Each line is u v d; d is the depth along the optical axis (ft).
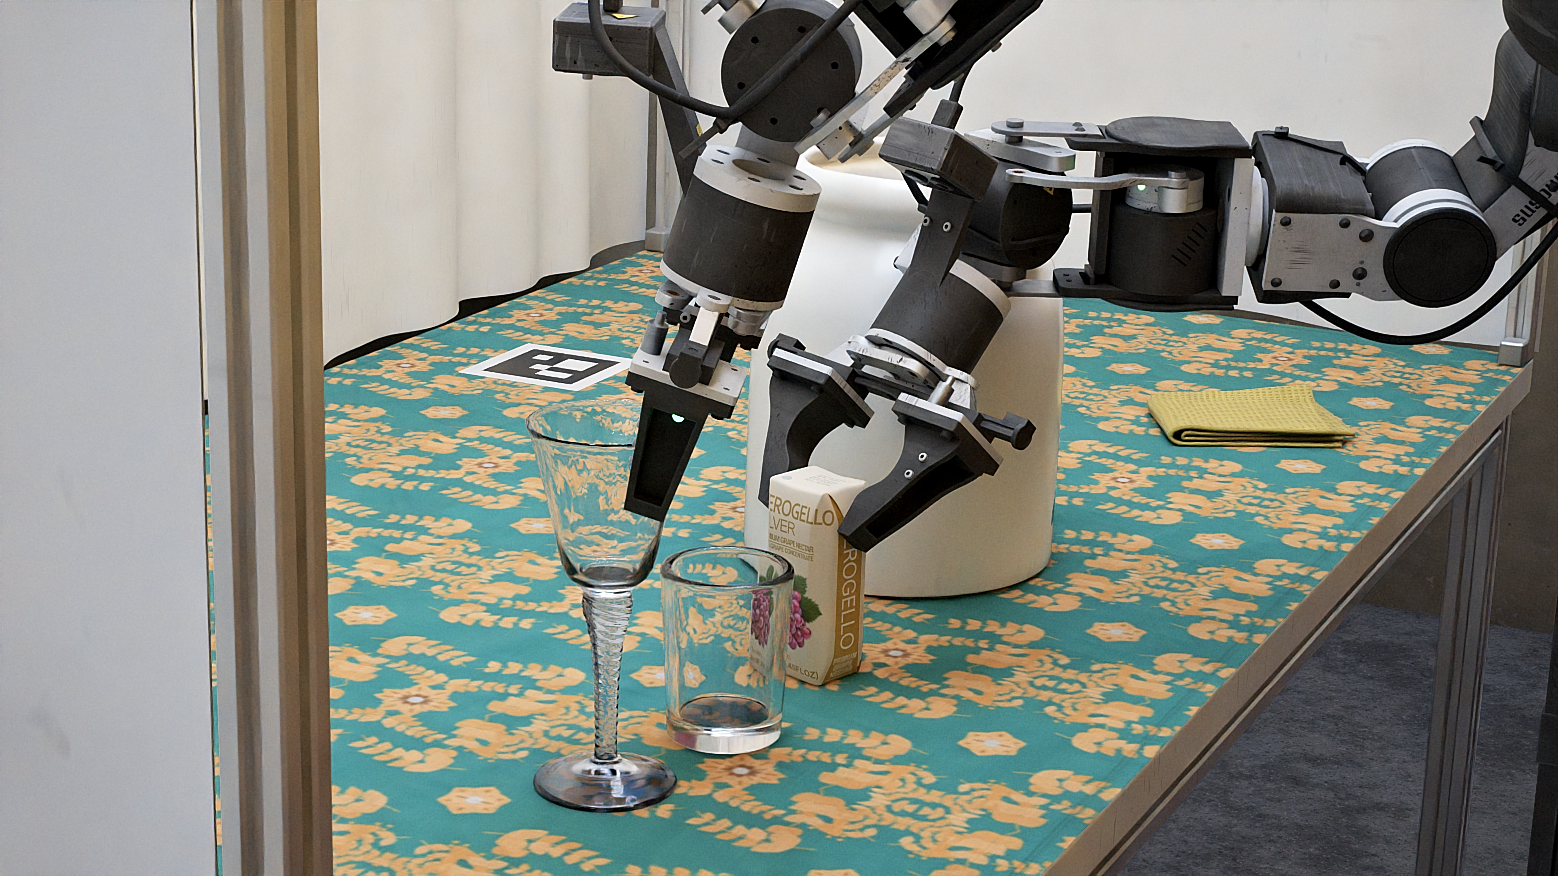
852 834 4.045
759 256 3.853
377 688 4.546
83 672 2.176
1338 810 10.529
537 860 3.931
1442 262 4.644
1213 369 6.687
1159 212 4.679
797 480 4.576
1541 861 4.364
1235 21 7.108
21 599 2.199
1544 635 12.463
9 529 2.187
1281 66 7.069
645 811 4.104
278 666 2.146
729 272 3.855
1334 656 12.131
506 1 7.018
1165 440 6.082
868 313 4.897
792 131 3.816
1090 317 7.165
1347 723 11.381
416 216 6.765
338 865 3.898
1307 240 4.630
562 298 7.209
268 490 2.108
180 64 1.942
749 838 4.022
